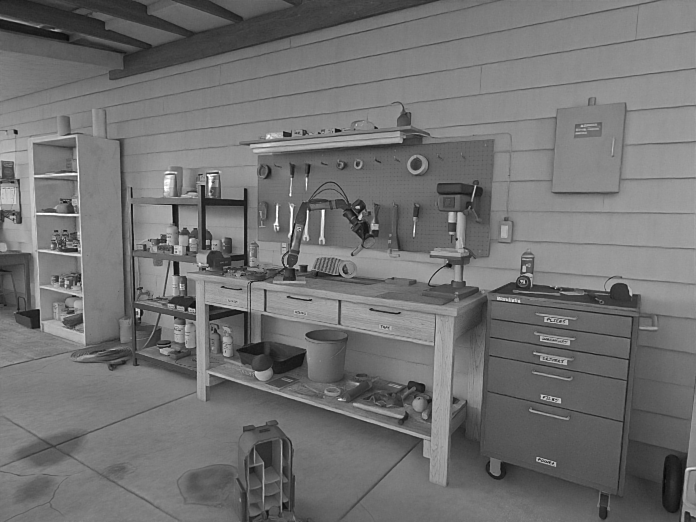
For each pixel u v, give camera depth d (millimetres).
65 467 2322
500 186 2597
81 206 4237
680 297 2182
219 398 3224
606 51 2271
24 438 2605
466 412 2707
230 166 3750
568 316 1999
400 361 3032
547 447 2089
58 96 5118
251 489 1997
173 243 3803
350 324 2454
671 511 2020
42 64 4080
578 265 2406
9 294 6260
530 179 2499
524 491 2206
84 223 4272
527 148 2496
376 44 2945
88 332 4378
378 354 3108
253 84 3545
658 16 2146
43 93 5304
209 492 2143
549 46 2401
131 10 3351
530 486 2249
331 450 2549
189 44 3803
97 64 4117
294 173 3313
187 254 3421
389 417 2463
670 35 2131
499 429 2202
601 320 1931
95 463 2365
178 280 4076
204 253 3002
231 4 3286
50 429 2717
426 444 2263
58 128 4737
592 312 1951
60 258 4935
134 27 3740
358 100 3047
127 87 4425
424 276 2887
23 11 3275
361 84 3034
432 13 2726
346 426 2841
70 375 3603
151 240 4204
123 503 2048
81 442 2574
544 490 2218
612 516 2035
